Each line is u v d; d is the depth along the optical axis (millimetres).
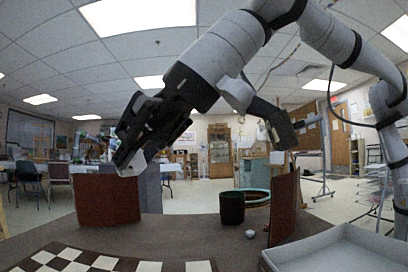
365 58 162
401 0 467
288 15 167
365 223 1062
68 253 200
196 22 1603
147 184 1126
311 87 3482
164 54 2220
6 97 2289
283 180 302
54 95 3005
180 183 5000
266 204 1257
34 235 209
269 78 3125
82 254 214
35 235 211
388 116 195
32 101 3023
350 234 201
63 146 5652
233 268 222
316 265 173
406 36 888
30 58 1476
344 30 159
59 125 5453
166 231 382
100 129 6148
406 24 707
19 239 163
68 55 1765
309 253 212
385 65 149
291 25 1556
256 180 2752
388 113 192
